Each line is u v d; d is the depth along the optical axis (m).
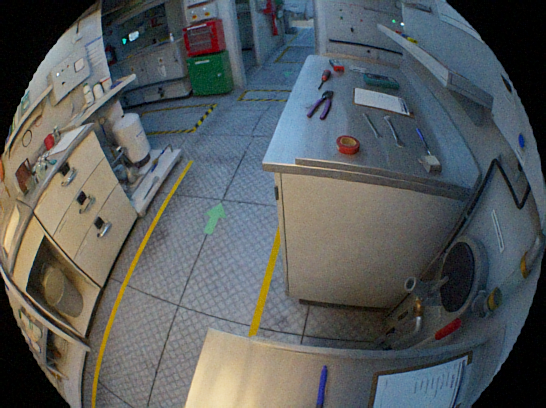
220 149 2.195
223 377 0.332
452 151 0.601
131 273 1.463
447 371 0.263
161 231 1.668
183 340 1.182
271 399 0.304
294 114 0.751
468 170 0.496
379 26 0.887
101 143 1.683
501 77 0.142
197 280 1.417
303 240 0.826
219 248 1.548
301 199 0.683
